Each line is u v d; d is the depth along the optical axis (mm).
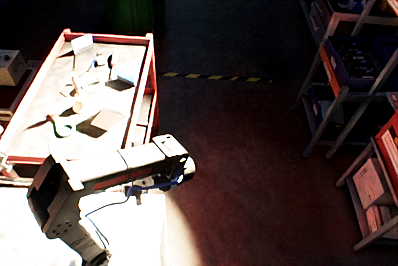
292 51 2864
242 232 1705
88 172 464
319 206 1834
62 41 1389
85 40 1343
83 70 1287
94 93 1201
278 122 2265
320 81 2599
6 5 3167
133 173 531
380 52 1698
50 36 2828
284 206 1822
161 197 905
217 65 2672
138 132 1494
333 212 1812
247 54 2798
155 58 2690
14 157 958
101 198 894
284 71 2663
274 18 3239
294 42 2963
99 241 632
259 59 2758
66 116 1115
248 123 2244
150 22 2705
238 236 1689
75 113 1127
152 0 2539
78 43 1324
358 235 1724
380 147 1491
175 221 1725
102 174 475
